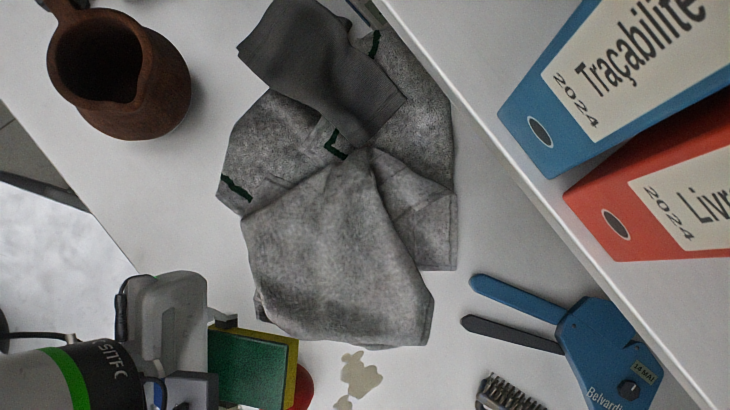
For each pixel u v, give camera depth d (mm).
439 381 1008
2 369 668
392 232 993
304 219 995
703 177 296
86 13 862
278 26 1023
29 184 1645
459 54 485
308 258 1001
